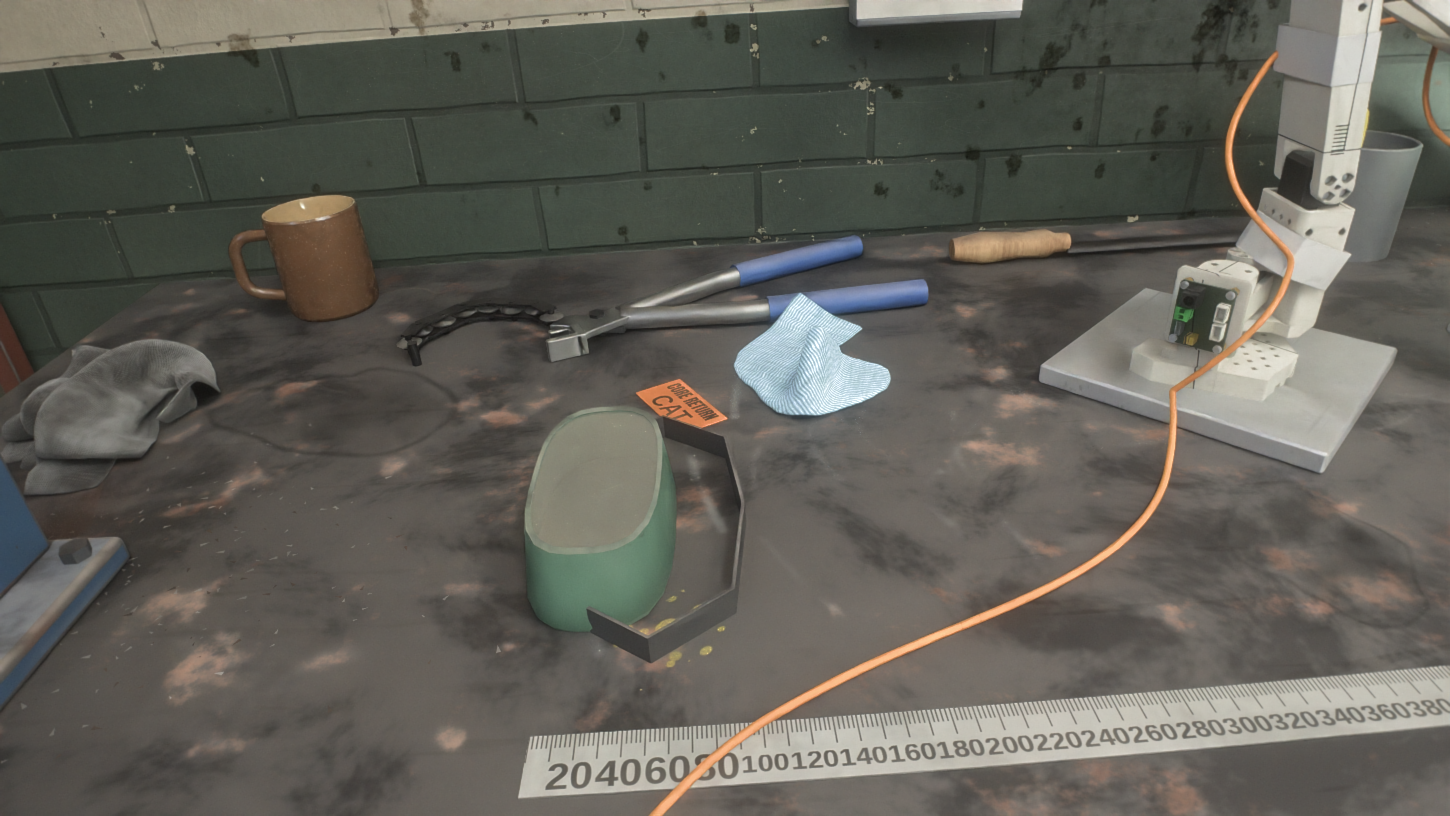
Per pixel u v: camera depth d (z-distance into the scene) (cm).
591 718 37.7
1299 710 35.5
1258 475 50.1
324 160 85.6
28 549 45.8
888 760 34.8
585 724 37.4
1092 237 85.9
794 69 82.2
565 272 85.7
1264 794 32.4
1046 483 50.7
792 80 82.7
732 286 78.4
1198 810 32.1
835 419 58.4
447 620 43.6
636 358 68.1
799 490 51.6
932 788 33.7
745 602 43.5
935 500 49.9
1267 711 35.6
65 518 53.3
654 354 68.6
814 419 58.5
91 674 41.5
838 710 37.3
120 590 46.9
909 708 37.2
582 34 80.3
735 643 41.1
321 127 84.0
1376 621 39.6
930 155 86.4
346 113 83.4
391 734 37.5
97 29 79.0
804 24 80.2
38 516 53.7
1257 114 84.8
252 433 61.3
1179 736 34.9
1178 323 54.0
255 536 50.6
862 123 84.8
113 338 78.2
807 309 70.9
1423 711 35.0
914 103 83.9
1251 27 80.7
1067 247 80.7
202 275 91.3
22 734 38.4
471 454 57.2
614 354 69.0
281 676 40.8
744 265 78.6
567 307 77.9
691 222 89.5
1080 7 79.8
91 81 81.3
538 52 81.0
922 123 84.9
